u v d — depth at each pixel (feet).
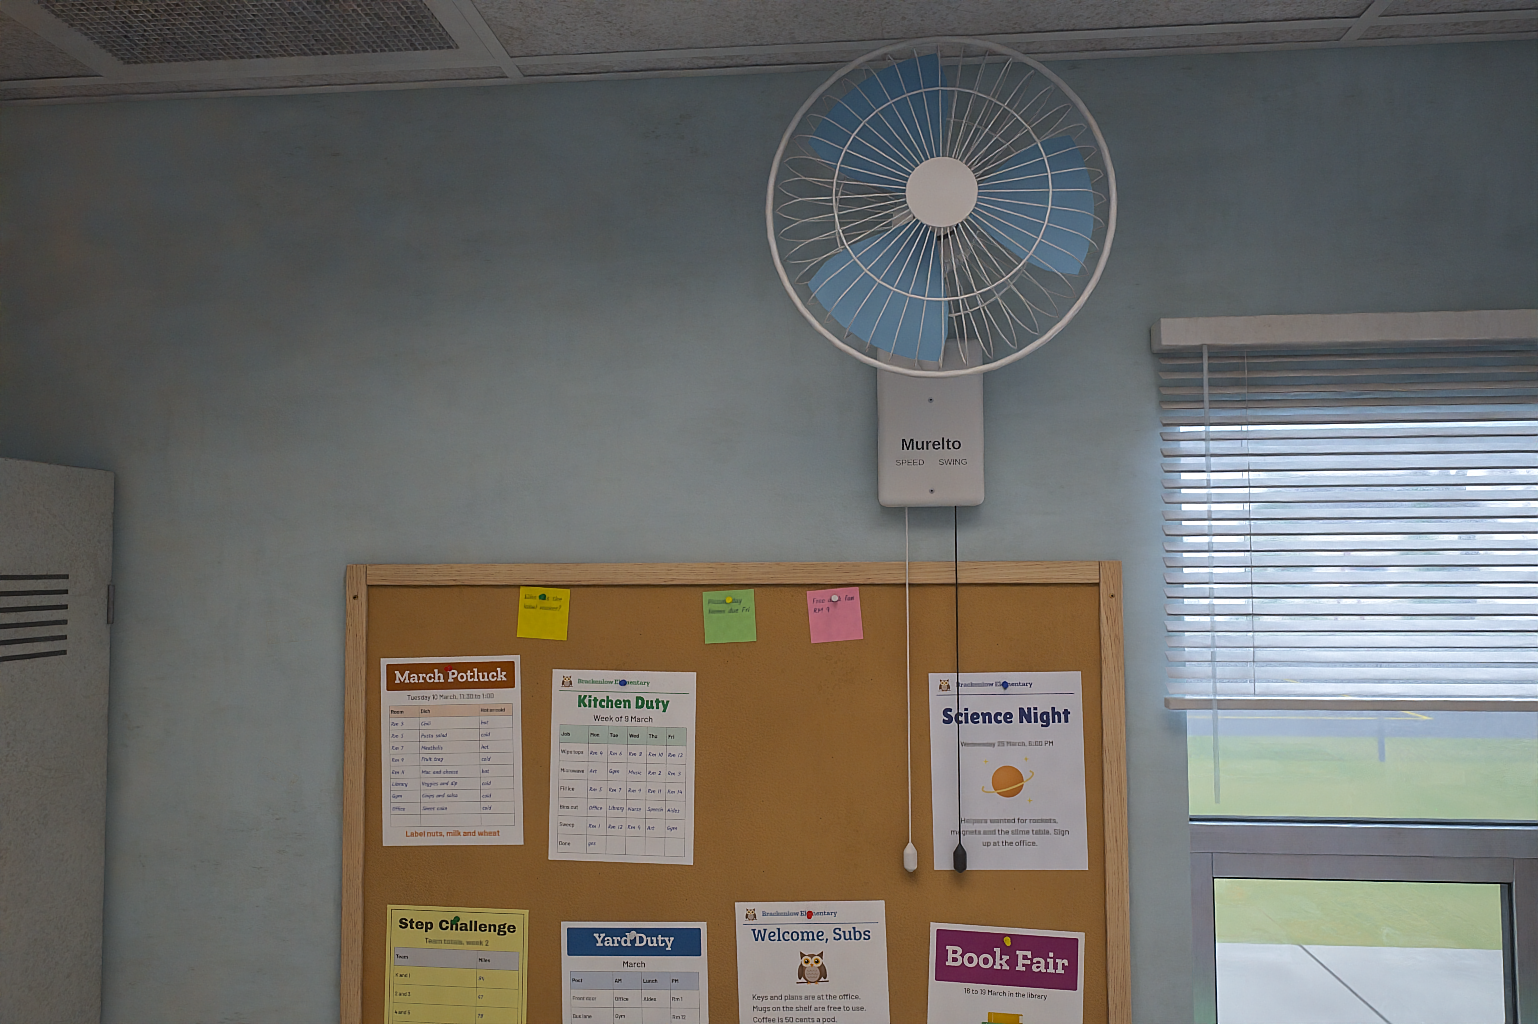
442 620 5.436
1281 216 5.217
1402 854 5.589
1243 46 5.212
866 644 5.245
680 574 5.315
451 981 5.336
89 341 5.725
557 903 5.314
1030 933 5.108
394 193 5.617
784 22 4.986
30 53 5.259
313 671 5.529
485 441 5.509
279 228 5.663
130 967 5.536
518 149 5.570
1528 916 5.546
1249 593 5.037
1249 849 5.656
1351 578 4.999
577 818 5.323
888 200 5.389
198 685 5.579
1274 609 5.029
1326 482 5.030
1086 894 5.097
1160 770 5.140
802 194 5.428
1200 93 5.280
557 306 5.511
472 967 5.331
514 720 5.375
